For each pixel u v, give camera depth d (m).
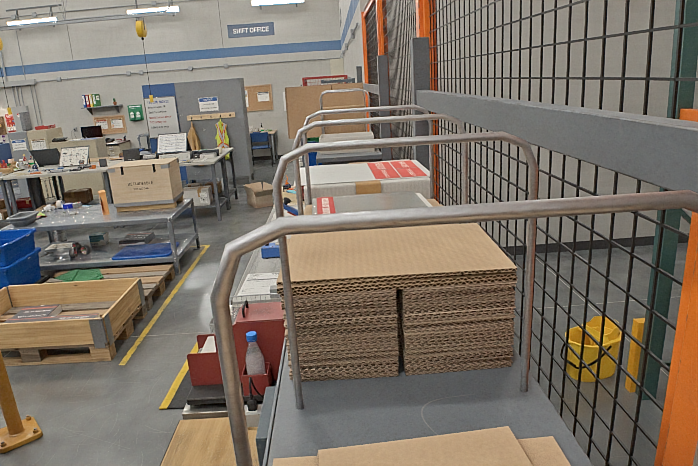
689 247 0.475
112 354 3.720
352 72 7.083
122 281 4.355
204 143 9.804
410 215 0.208
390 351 0.559
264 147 11.815
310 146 0.447
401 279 0.536
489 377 0.554
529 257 0.483
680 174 0.297
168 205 5.573
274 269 2.724
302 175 1.121
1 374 2.750
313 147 0.447
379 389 0.546
